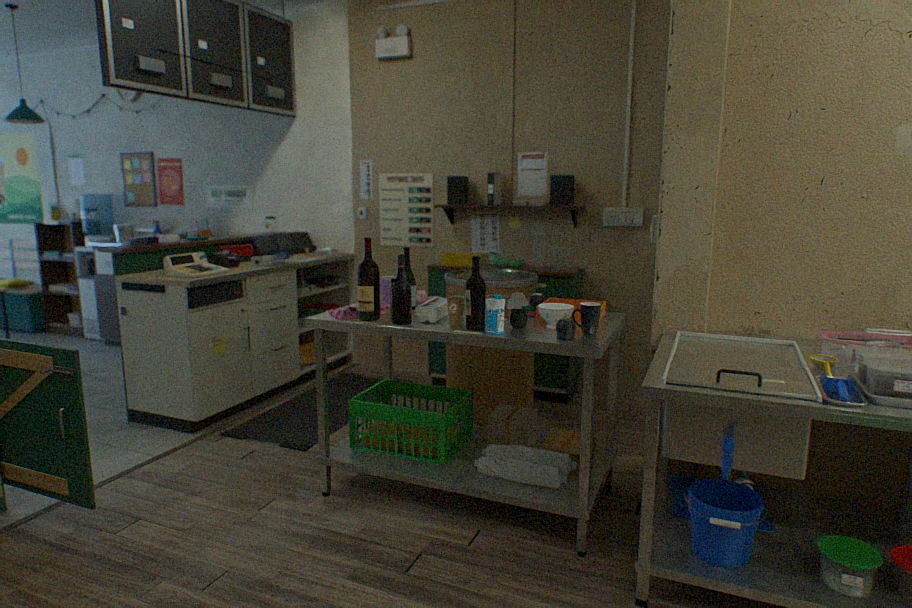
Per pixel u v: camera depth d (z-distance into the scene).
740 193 2.631
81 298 5.873
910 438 2.529
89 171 6.023
